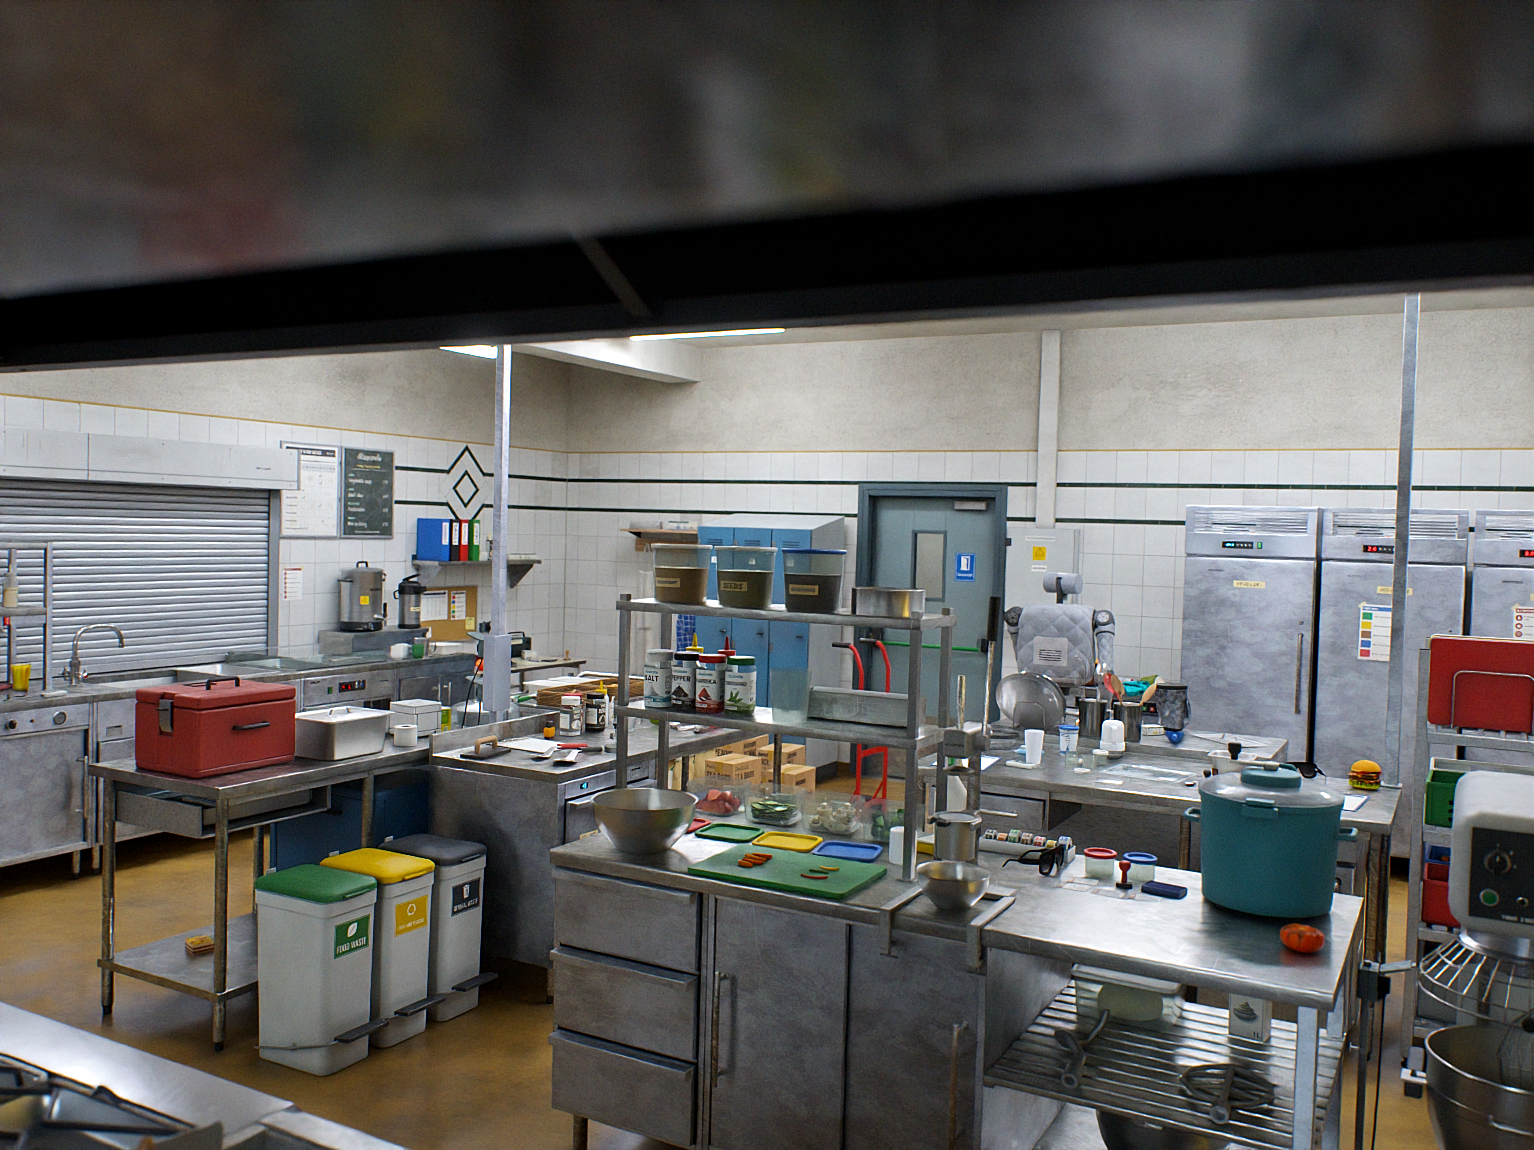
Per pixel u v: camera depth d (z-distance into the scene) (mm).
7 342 2491
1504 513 6554
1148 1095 2874
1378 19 291
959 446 8905
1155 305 1489
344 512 8463
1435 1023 4395
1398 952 5647
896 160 414
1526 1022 2398
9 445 6304
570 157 421
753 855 3422
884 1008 3111
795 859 3430
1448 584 6682
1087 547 8478
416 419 9035
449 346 2010
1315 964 2742
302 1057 4126
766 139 397
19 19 315
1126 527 8352
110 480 6778
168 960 4550
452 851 4594
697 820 3889
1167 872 3461
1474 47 306
